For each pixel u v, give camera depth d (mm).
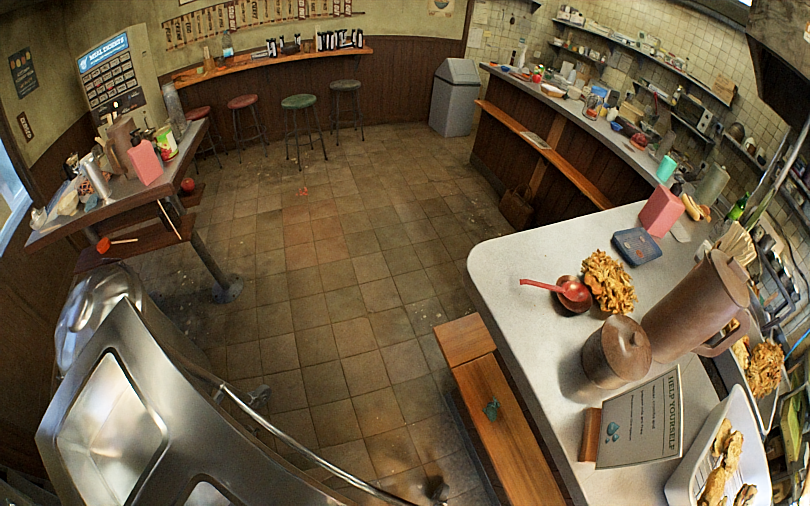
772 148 716
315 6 1747
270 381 1134
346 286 1537
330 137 2676
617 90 2186
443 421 1091
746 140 936
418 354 1307
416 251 1747
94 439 231
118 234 1601
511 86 1725
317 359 1242
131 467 237
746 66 675
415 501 836
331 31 1874
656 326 344
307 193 2050
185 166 743
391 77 2564
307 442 971
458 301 1527
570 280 448
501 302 424
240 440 284
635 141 1050
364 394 1155
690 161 1620
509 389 620
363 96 2631
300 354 1248
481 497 846
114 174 669
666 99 1571
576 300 412
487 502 829
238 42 1739
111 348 311
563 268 481
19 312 504
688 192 855
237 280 1474
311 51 1946
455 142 2783
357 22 2012
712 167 713
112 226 879
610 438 238
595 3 1874
